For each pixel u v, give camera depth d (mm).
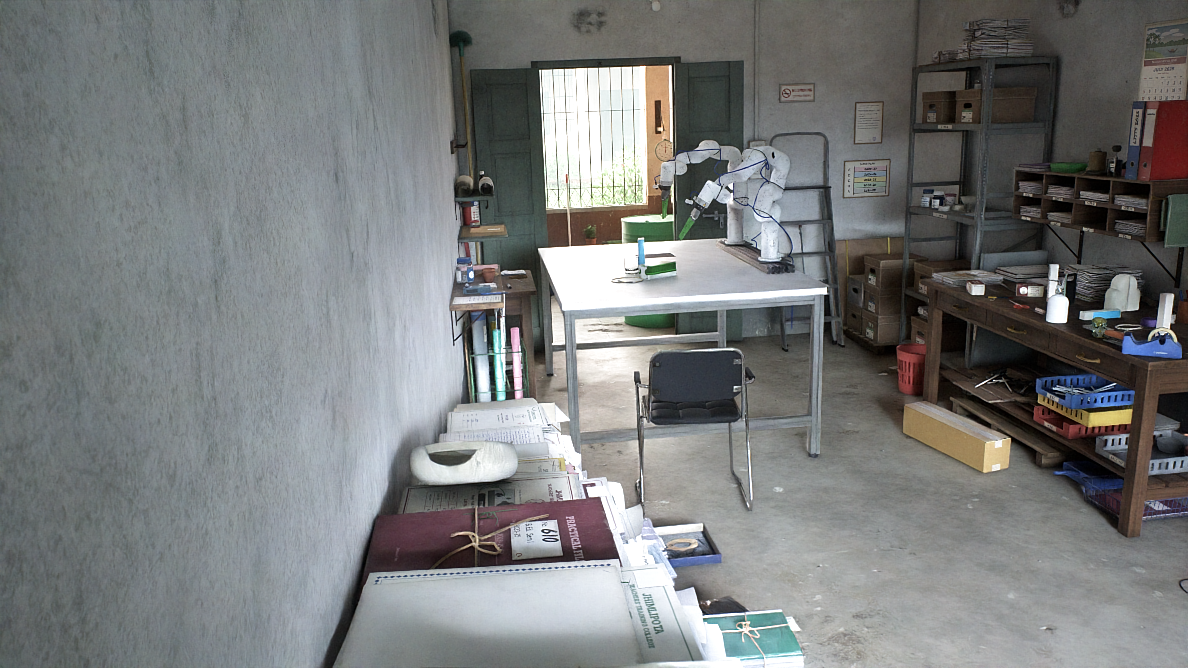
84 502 400
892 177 6686
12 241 353
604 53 6214
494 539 1184
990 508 3794
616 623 908
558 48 6168
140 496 462
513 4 6062
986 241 5727
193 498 541
